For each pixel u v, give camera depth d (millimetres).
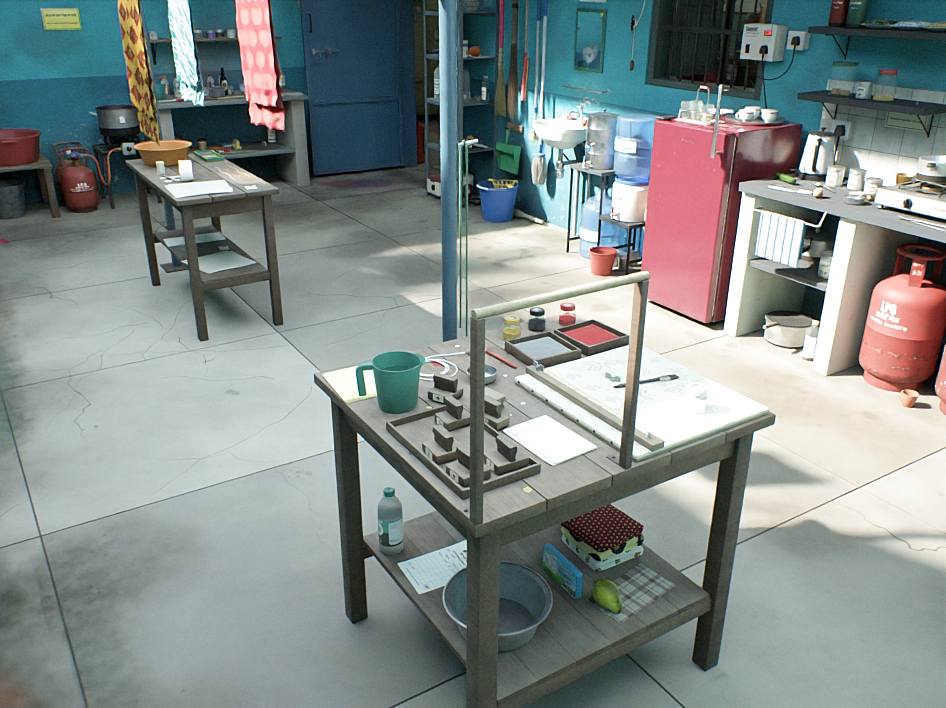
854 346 4022
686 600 2163
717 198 4213
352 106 7737
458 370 2197
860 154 4147
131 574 2647
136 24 3743
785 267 4134
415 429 1898
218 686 2234
